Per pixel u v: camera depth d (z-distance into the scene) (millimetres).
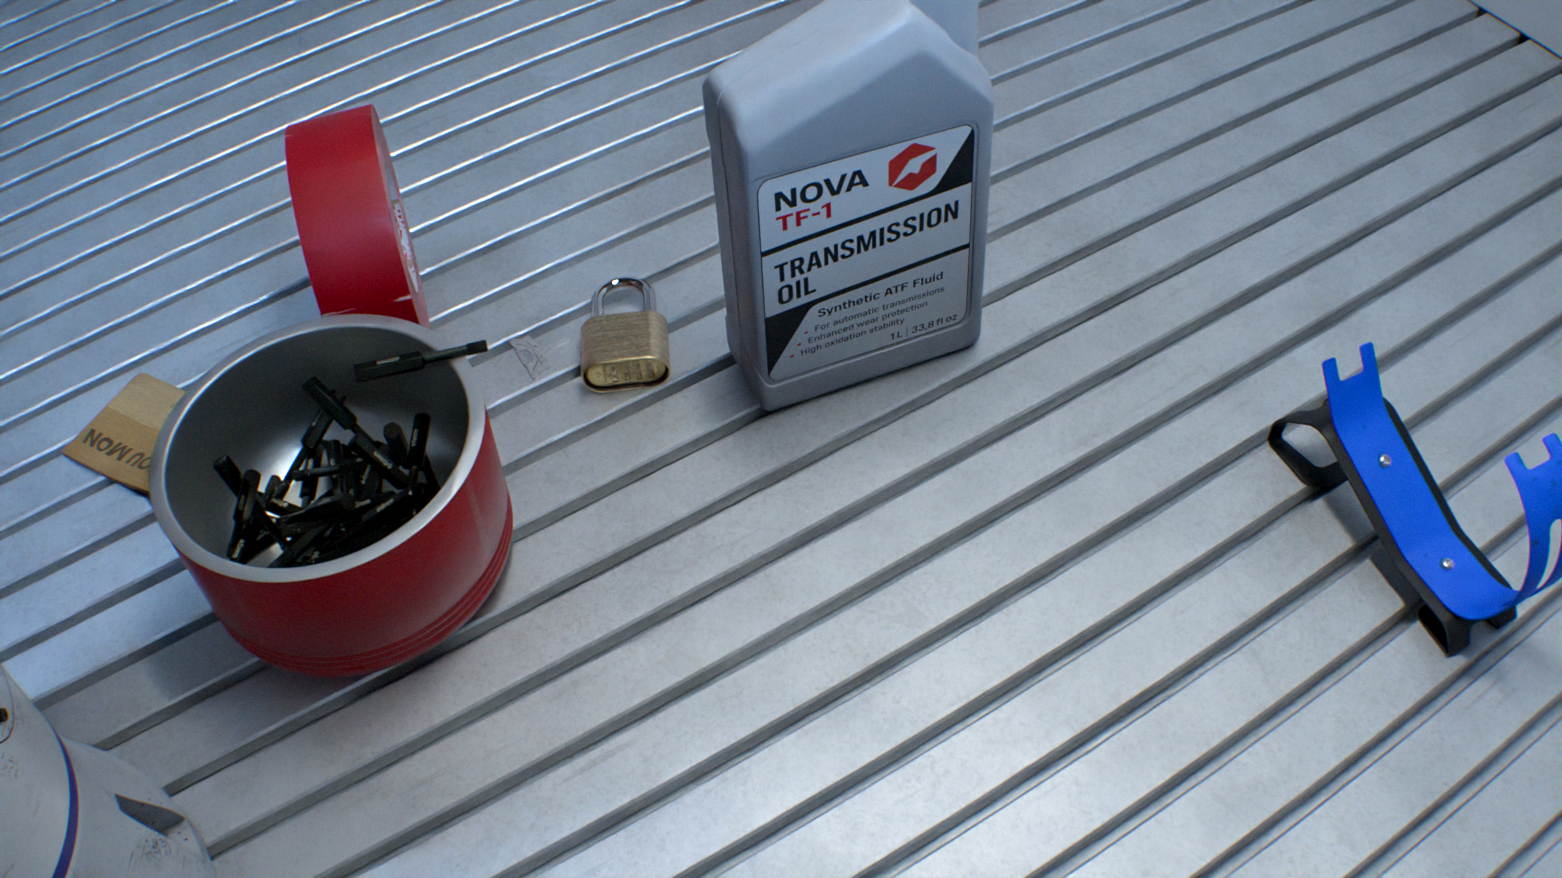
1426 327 841
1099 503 762
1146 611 730
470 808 667
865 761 667
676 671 703
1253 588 722
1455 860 616
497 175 962
